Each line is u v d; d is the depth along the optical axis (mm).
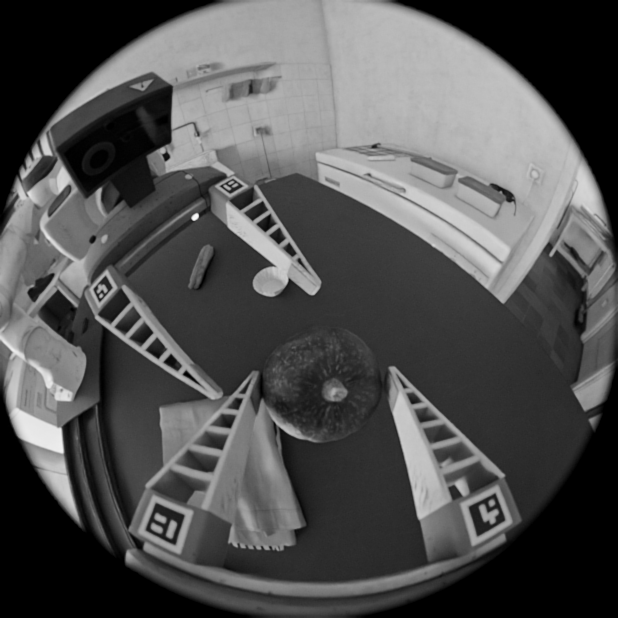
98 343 414
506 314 365
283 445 288
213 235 672
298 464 268
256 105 1056
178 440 280
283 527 189
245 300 475
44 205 185
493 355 318
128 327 100
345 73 941
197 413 300
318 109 1263
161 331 101
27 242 172
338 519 204
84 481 179
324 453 275
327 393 94
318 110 1270
